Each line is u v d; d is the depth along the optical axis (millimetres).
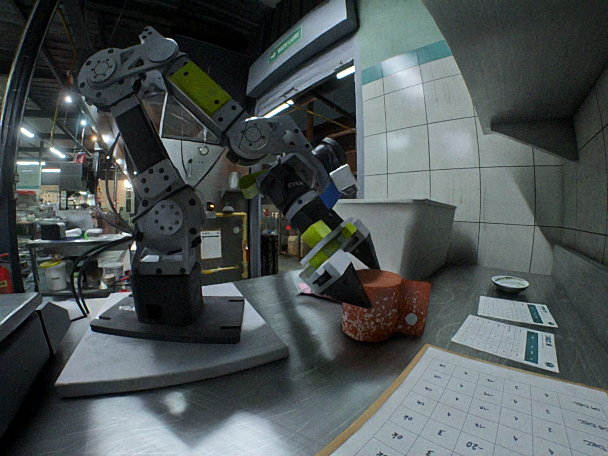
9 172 829
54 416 71
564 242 397
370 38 925
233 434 115
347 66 1082
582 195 284
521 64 212
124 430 88
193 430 110
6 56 1105
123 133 192
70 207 3106
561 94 234
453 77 657
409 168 850
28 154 4562
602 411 61
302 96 3428
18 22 845
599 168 204
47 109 2642
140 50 183
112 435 80
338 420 136
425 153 791
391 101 885
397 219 432
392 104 883
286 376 193
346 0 911
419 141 806
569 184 363
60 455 51
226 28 2069
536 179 483
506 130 431
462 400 131
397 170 893
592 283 183
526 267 513
